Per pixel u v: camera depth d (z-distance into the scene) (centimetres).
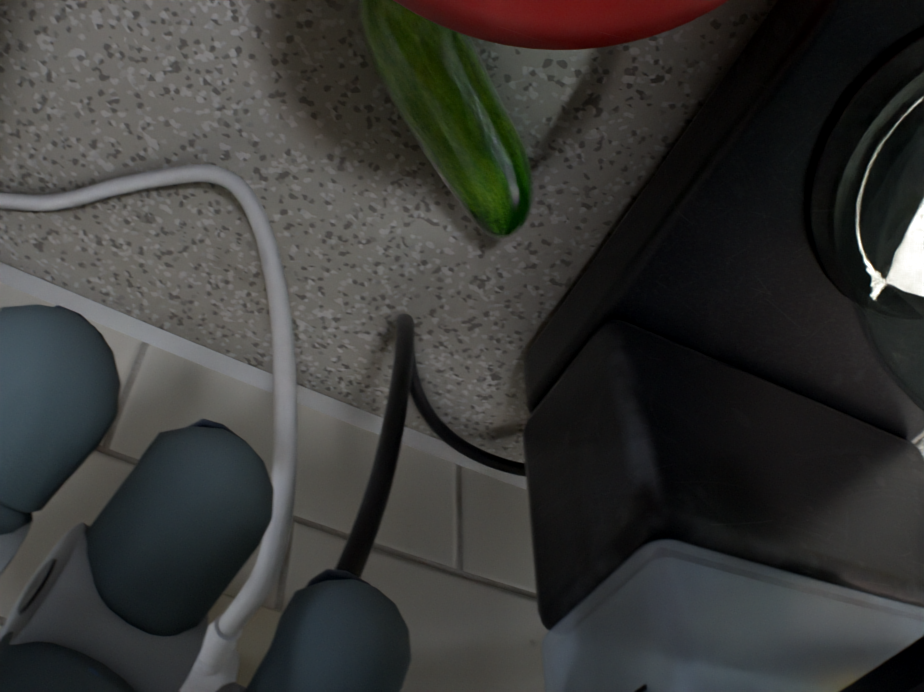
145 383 31.5
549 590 25.0
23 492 10.0
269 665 12.5
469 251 31.1
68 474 10.7
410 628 30.4
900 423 32.7
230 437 12.8
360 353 34.3
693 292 28.0
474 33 14.7
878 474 29.2
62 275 31.3
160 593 11.7
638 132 28.0
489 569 34.6
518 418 37.0
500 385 35.7
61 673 10.7
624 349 26.9
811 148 24.4
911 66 22.2
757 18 25.2
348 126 27.6
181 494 11.8
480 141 25.0
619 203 29.8
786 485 25.6
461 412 36.7
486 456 36.6
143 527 11.7
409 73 23.3
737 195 25.5
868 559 24.8
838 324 29.1
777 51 23.0
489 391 35.9
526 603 34.3
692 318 28.7
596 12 14.0
